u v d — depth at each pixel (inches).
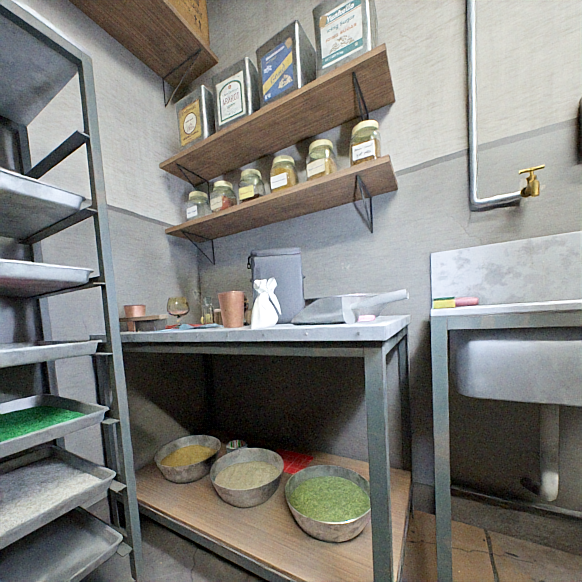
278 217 48.36
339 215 45.00
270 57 39.89
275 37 39.09
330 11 34.99
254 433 58.38
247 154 49.80
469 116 34.70
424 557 34.83
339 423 48.30
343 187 38.24
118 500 42.27
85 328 41.84
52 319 38.24
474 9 33.37
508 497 35.91
